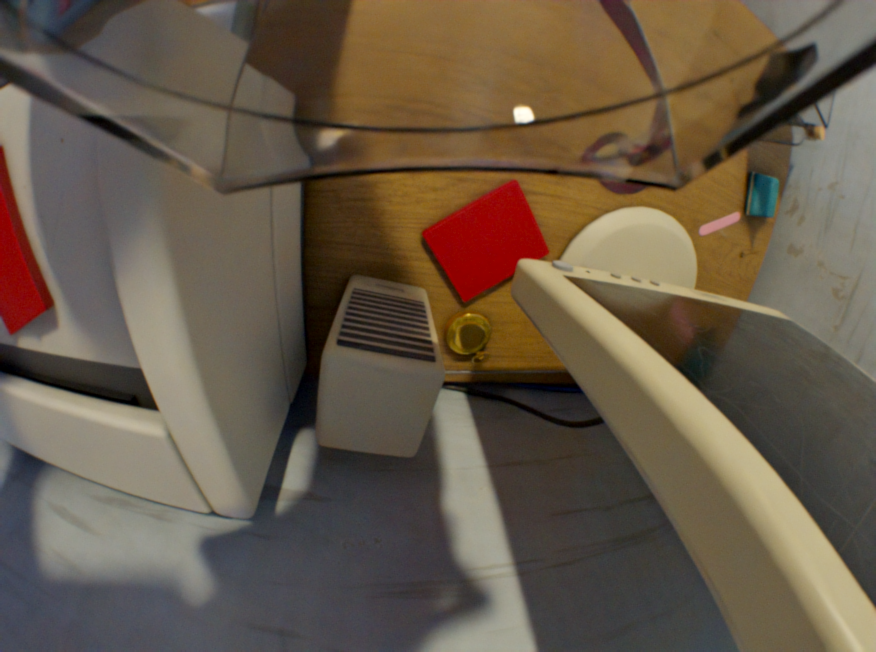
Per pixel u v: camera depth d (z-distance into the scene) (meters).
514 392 0.371
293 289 0.239
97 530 0.134
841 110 0.139
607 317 0.124
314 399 0.316
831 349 0.162
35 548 0.091
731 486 0.051
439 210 0.262
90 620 0.078
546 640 0.137
